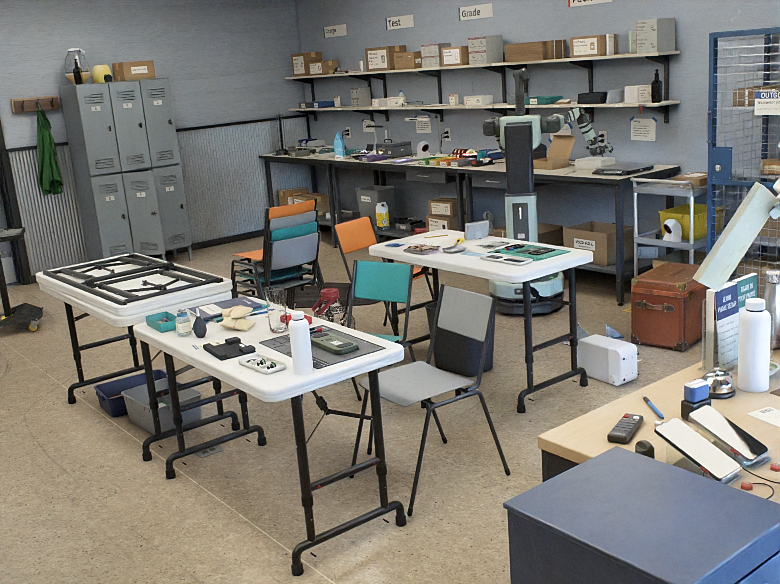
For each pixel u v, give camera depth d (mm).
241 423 4612
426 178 7476
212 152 9311
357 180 9473
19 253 8243
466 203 7174
